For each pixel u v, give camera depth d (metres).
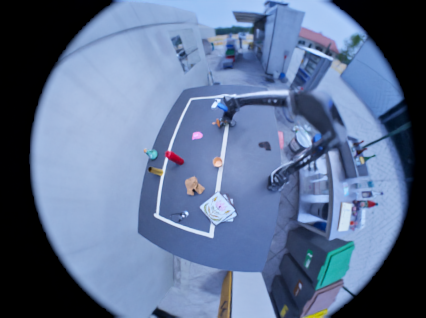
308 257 0.454
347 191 0.444
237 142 0.695
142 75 0.495
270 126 0.713
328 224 0.437
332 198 0.489
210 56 4.309
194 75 1.387
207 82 2.102
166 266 0.813
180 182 0.643
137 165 0.697
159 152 0.753
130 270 0.296
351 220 0.325
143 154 0.770
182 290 0.720
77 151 0.173
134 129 0.615
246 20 1.841
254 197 0.558
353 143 0.471
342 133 0.097
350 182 0.462
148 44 0.357
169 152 0.531
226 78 2.593
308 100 0.117
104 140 0.354
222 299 0.421
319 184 0.918
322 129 0.120
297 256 0.615
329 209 0.492
